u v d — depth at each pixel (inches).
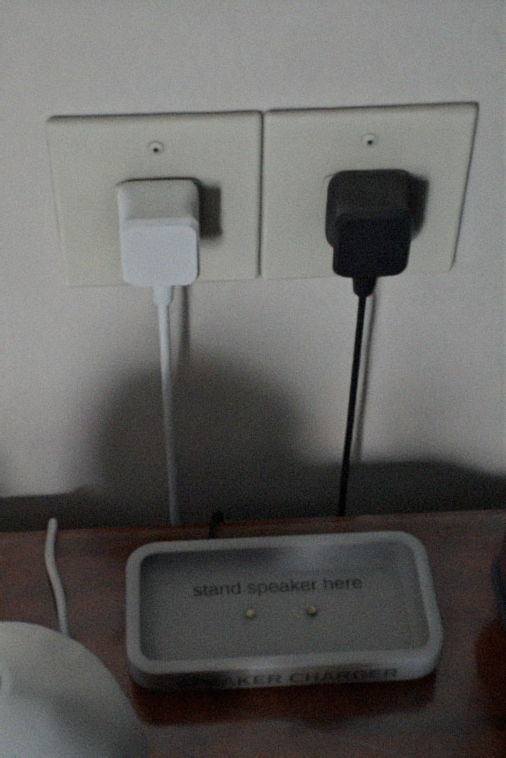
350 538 24.91
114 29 19.93
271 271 23.04
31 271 23.04
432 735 23.11
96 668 18.97
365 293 22.39
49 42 20.01
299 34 20.18
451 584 25.28
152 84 20.61
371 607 24.42
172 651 23.76
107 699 18.60
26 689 17.67
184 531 26.10
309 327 24.37
